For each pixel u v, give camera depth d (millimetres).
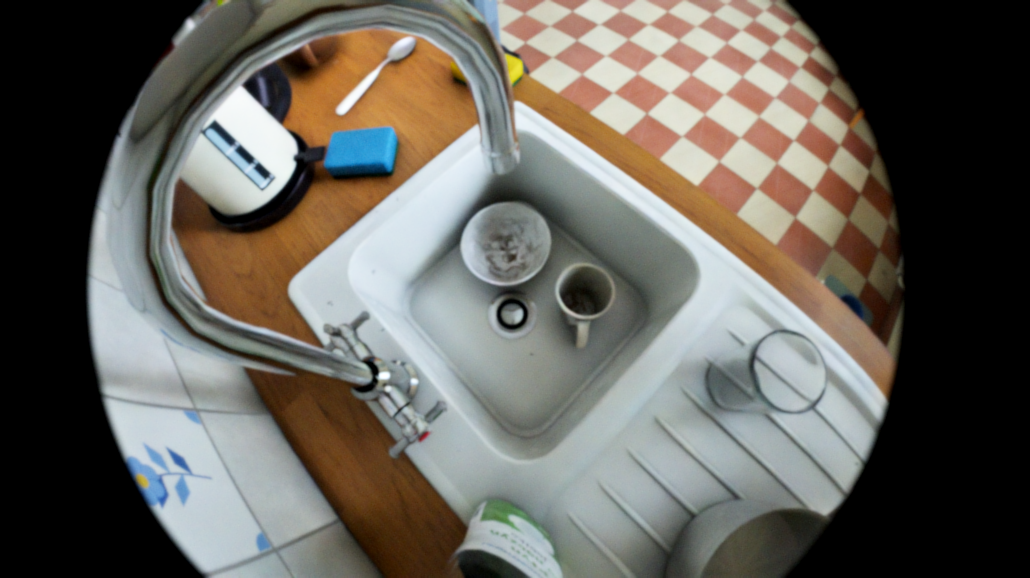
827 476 323
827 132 1505
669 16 1861
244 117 396
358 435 386
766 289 393
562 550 333
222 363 394
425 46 598
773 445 344
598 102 1666
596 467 357
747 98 1607
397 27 117
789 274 400
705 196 446
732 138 1531
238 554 218
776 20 1821
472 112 530
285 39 92
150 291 110
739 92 1624
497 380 549
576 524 338
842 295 1195
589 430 364
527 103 526
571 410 470
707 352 384
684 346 384
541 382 542
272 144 443
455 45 139
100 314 254
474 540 218
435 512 353
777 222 1372
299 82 602
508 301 590
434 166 497
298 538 287
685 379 377
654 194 453
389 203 483
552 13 1940
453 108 537
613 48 1792
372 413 393
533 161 547
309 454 383
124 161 81
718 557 308
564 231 620
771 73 1658
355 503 362
